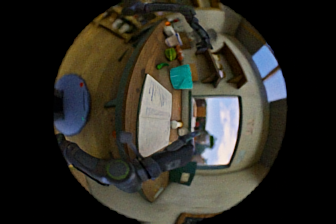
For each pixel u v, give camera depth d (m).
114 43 0.426
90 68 0.268
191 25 0.115
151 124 0.222
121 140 0.083
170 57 0.329
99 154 0.360
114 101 0.321
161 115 0.284
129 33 0.473
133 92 0.166
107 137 0.574
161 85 0.304
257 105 0.245
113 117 0.409
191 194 0.176
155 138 0.238
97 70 0.386
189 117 0.593
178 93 0.546
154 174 0.084
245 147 0.268
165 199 0.139
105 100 0.597
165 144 0.313
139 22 0.283
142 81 0.195
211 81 0.509
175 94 0.479
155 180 0.205
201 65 0.585
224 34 0.339
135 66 0.159
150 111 0.219
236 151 0.322
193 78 0.531
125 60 0.445
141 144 0.171
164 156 0.125
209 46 0.184
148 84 0.209
